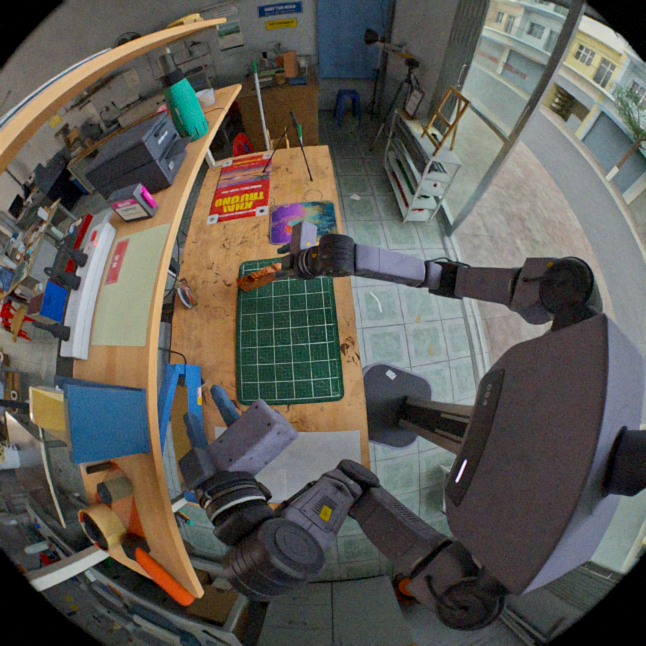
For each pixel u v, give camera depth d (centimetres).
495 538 11.0
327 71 183.7
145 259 29.4
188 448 47.4
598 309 16.0
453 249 171.9
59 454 101.2
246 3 78.2
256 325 64.8
